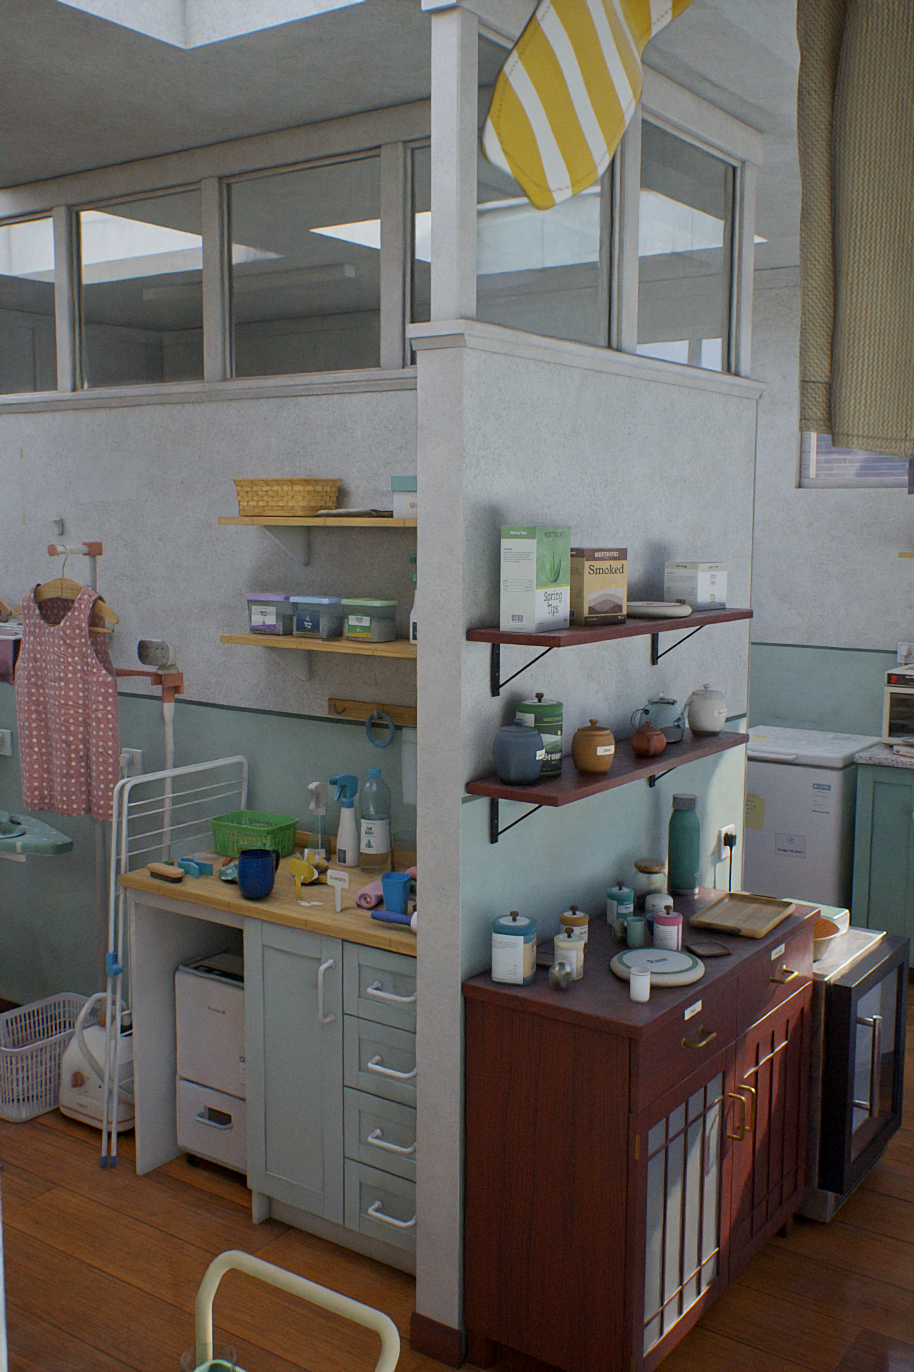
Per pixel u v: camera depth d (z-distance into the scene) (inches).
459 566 101.40
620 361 117.81
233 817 147.40
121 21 110.69
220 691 152.87
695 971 105.37
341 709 142.16
